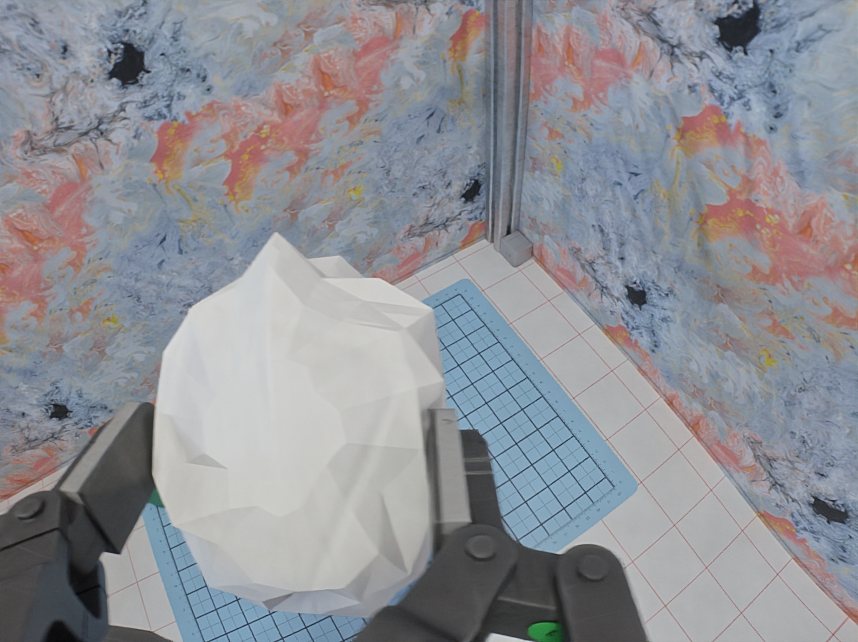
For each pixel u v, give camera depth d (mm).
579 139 366
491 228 545
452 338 494
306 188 381
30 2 183
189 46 243
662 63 248
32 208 250
